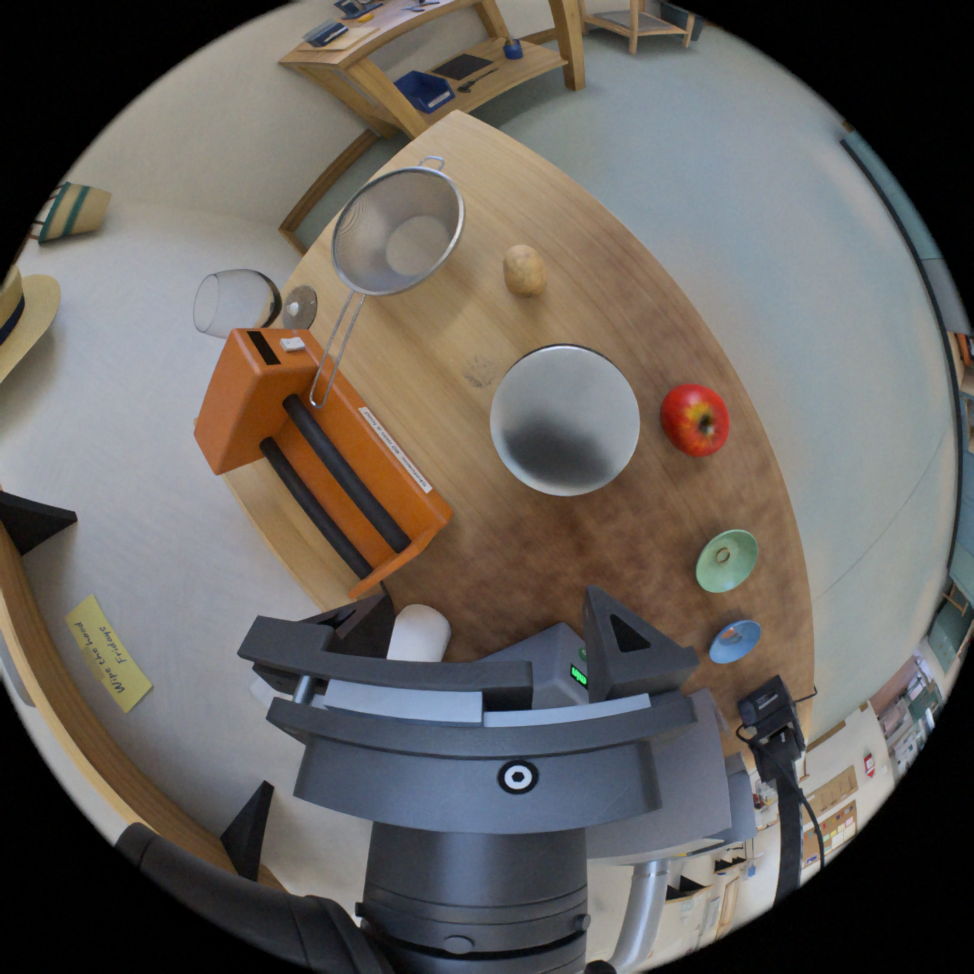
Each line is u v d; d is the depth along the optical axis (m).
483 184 0.241
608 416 0.189
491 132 0.210
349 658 0.071
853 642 0.960
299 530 0.467
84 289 0.182
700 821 0.167
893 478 0.664
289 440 0.362
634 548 0.332
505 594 0.397
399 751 0.051
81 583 0.143
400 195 0.241
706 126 0.482
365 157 0.936
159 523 0.284
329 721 0.055
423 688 0.065
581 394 0.190
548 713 0.062
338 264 0.257
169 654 0.213
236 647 0.294
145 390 0.325
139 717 0.129
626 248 0.234
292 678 0.074
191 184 0.455
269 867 0.099
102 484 0.217
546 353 0.187
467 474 0.356
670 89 0.416
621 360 0.275
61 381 0.157
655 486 0.304
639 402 0.283
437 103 0.594
